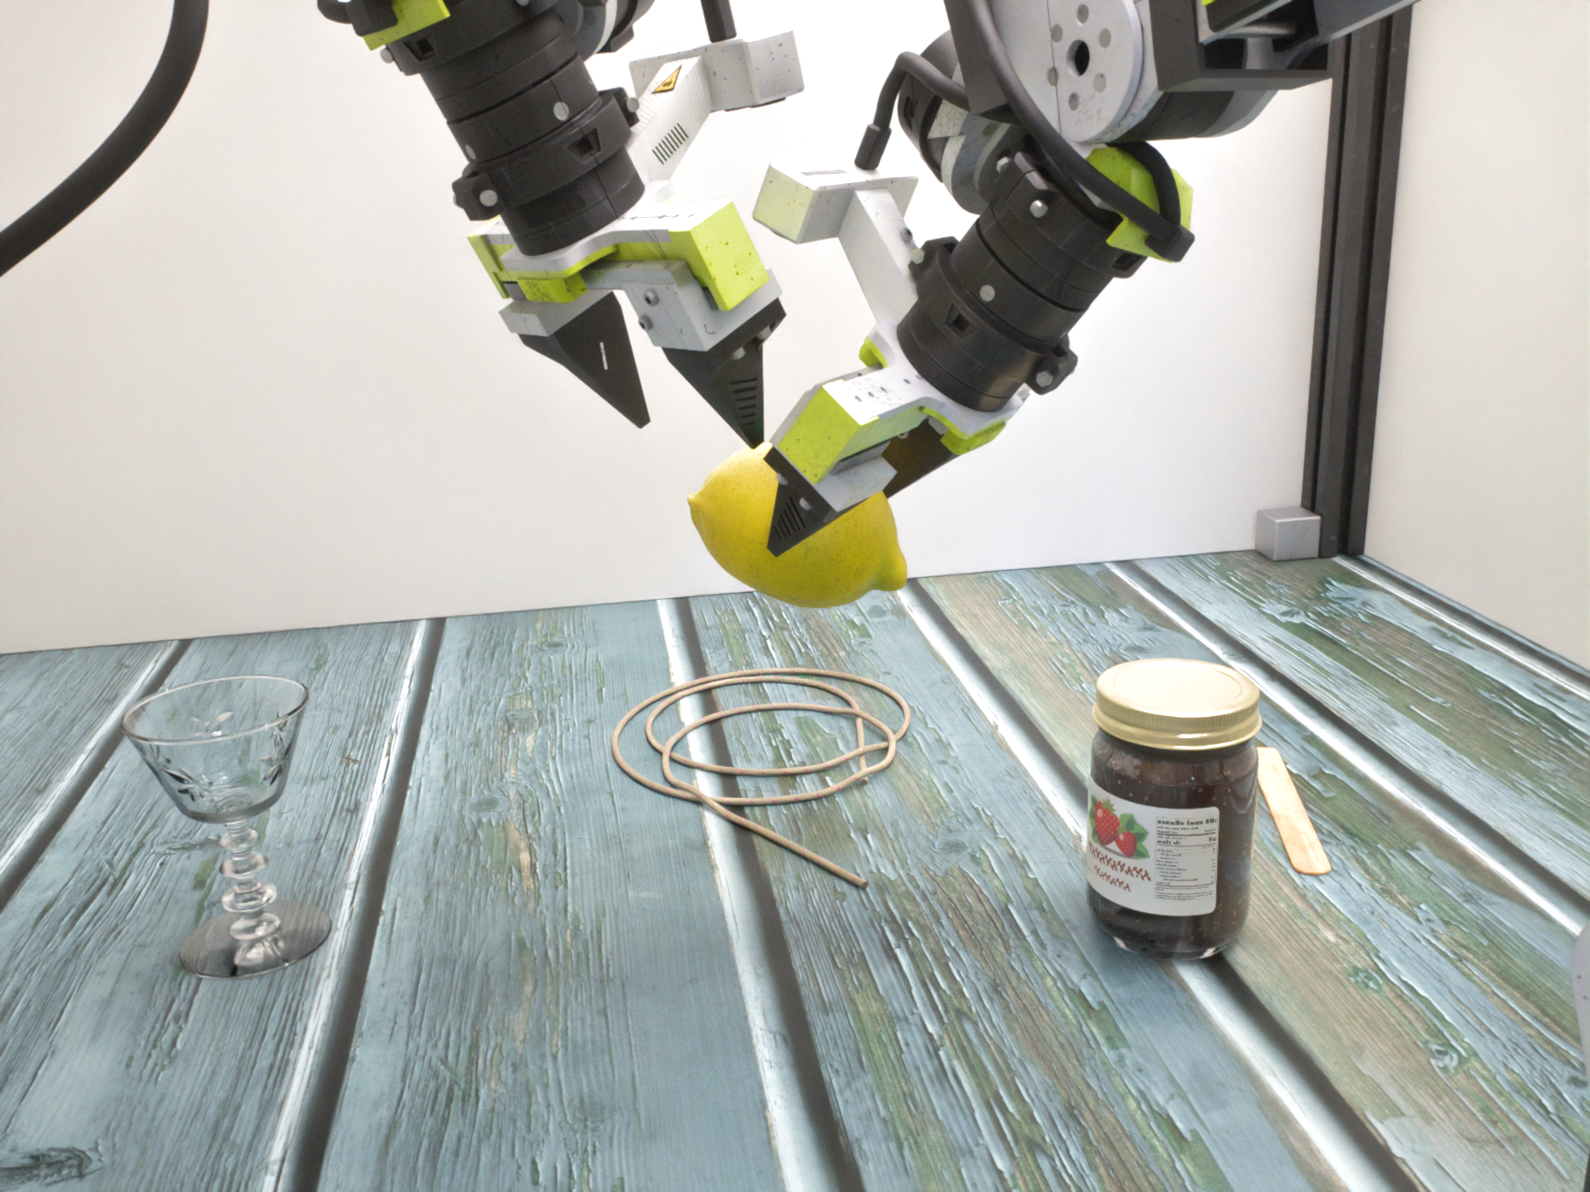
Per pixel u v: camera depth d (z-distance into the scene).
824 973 0.644
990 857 0.740
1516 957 0.637
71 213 0.332
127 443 1.064
